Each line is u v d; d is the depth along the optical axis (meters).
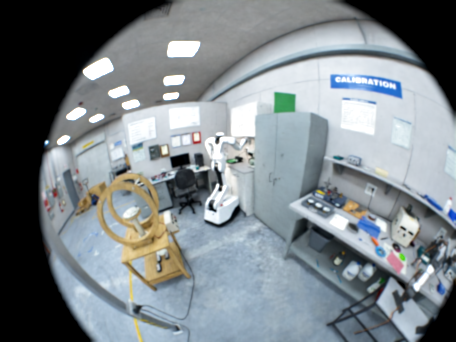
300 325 0.832
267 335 0.768
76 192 2.021
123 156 4.090
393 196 0.848
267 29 0.757
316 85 1.109
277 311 1.008
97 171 3.125
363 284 0.911
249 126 2.024
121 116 3.087
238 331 0.804
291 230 1.345
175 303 0.959
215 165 1.988
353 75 0.680
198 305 1.008
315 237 1.395
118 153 3.815
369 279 0.937
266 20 0.529
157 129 2.170
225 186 2.211
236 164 2.478
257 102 1.678
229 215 2.224
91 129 1.949
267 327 0.849
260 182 1.992
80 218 1.577
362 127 0.929
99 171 3.223
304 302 1.069
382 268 1.002
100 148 2.875
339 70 0.766
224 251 1.742
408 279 0.319
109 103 1.417
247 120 2.010
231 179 2.521
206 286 1.239
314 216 1.043
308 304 1.039
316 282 1.277
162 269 1.137
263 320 0.922
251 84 1.953
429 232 0.429
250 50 1.450
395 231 0.646
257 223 2.314
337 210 1.117
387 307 0.291
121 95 1.508
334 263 1.229
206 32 0.700
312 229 1.470
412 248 0.510
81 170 2.208
